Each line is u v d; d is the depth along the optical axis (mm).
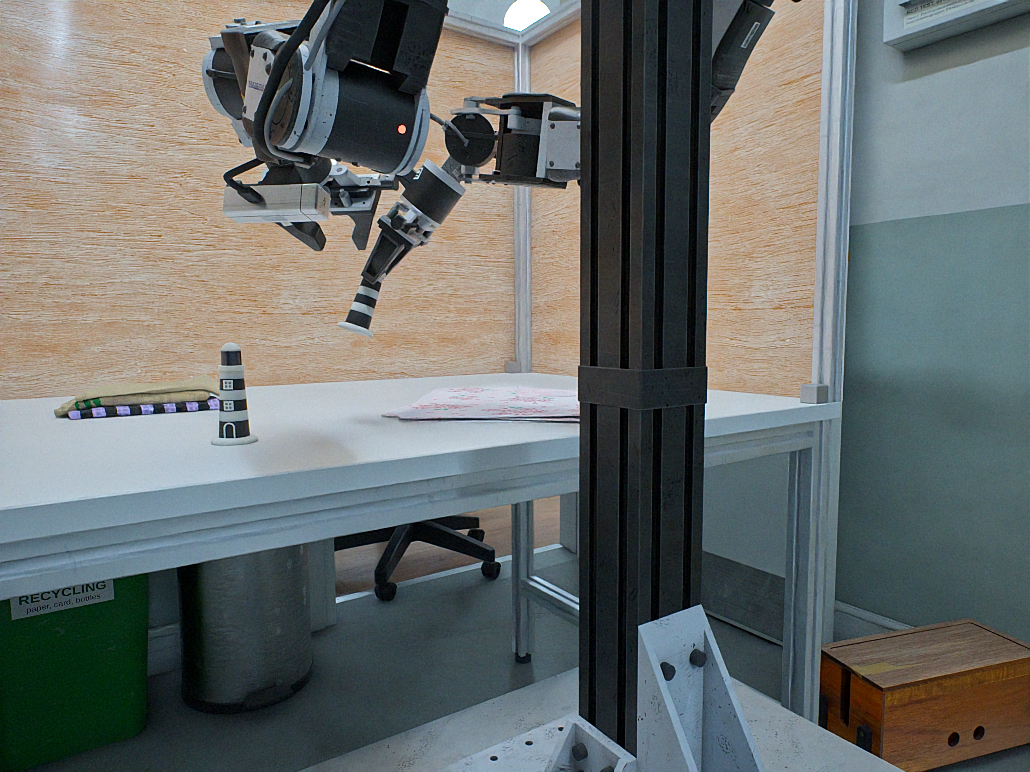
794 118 1028
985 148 1430
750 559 1789
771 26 1052
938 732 1223
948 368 1512
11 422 819
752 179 1095
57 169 1093
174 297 1203
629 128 423
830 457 1591
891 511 1633
